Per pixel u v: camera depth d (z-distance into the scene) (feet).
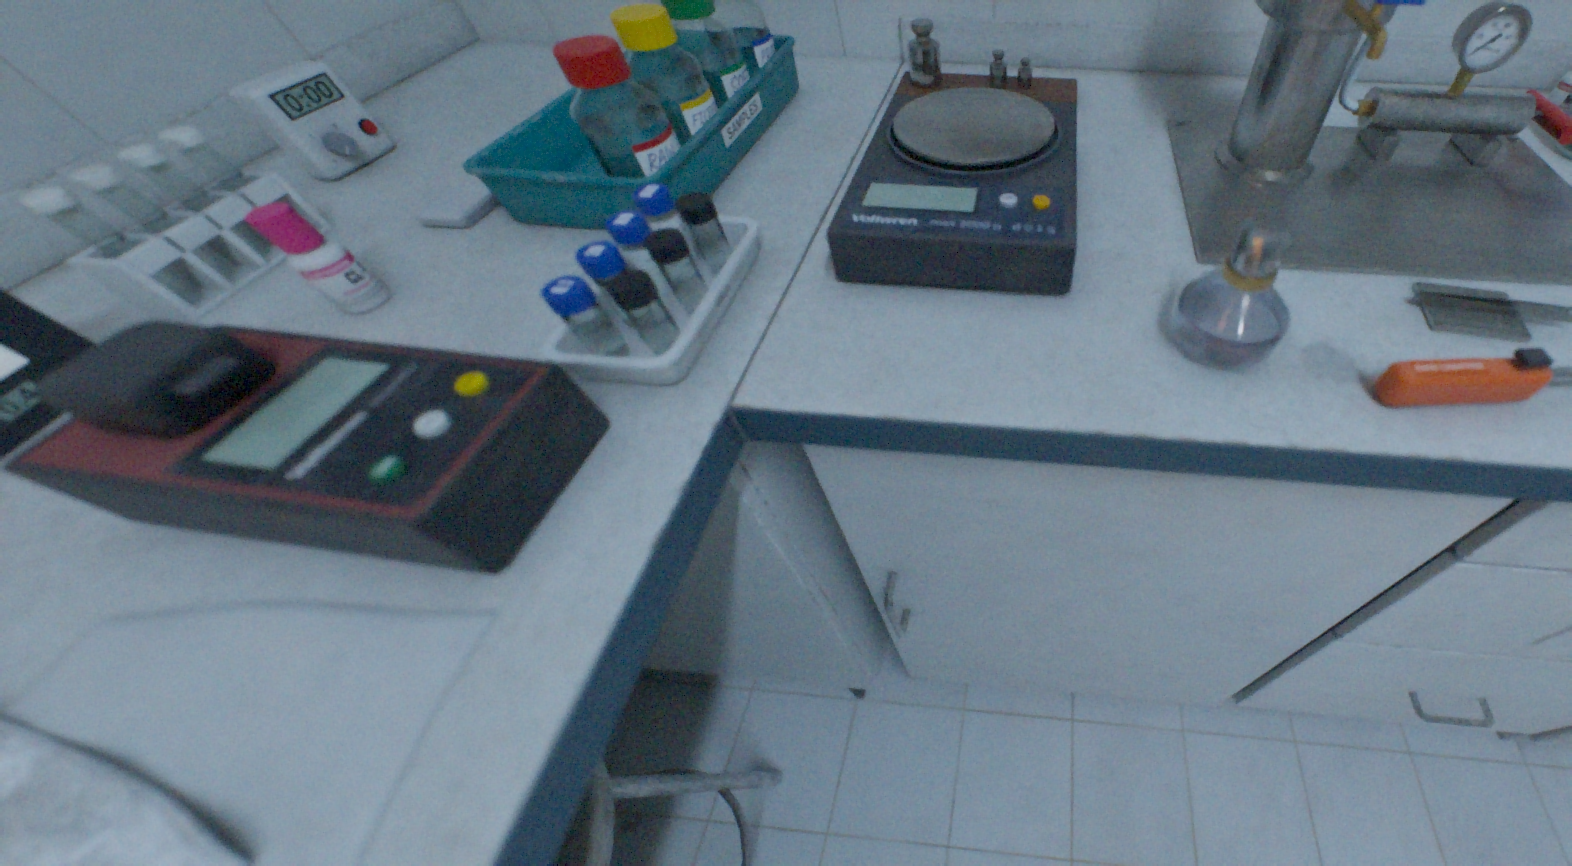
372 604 0.945
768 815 3.115
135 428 0.893
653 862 2.982
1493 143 1.830
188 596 0.950
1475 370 1.177
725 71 1.813
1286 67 1.590
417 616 0.928
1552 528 1.462
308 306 1.413
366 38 2.145
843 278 1.463
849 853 3.015
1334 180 1.818
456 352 1.049
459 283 1.476
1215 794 3.197
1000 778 3.235
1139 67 2.404
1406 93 1.804
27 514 1.043
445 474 0.885
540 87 2.251
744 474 1.528
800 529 1.947
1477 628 2.019
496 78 2.301
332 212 1.678
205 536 1.019
